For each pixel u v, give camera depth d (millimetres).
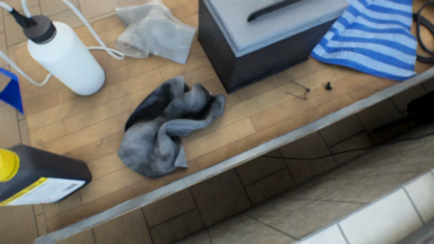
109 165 507
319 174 1284
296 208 792
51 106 550
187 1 654
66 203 481
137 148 486
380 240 503
